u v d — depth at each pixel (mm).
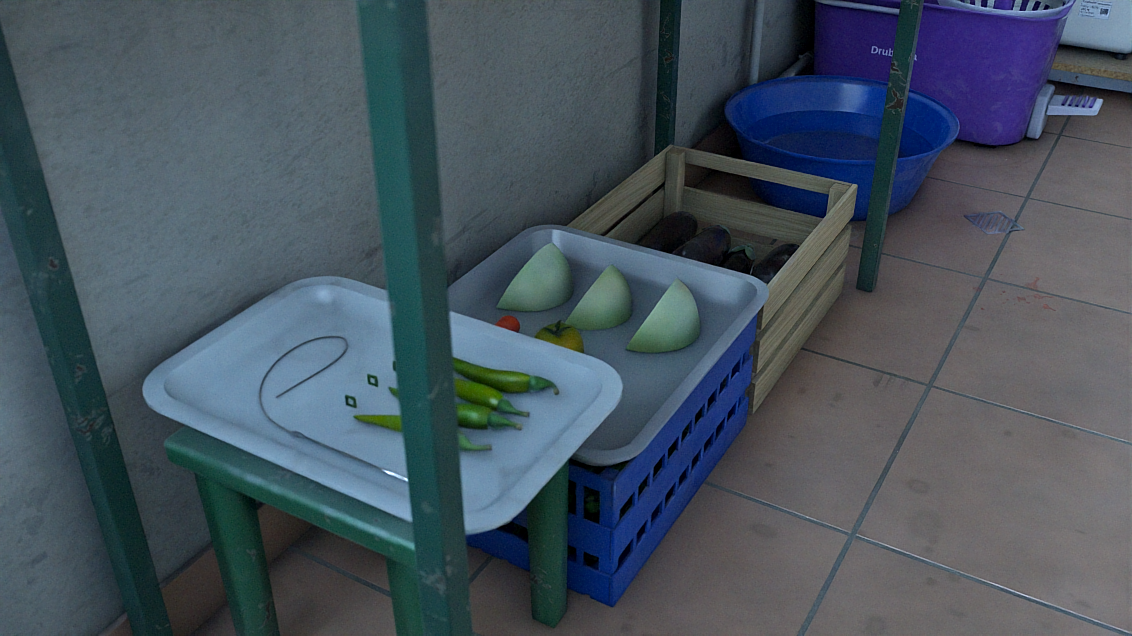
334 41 1064
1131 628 1098
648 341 1213
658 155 1664
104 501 905
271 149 1028
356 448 873
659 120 1711
